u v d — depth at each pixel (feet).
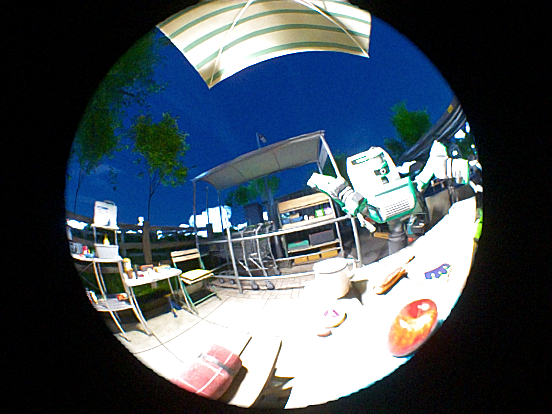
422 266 0.336
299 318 2.371
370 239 7.339
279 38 1.098
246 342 0.824
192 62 1.167
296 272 6.113
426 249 0.442
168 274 2.459
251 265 8.920
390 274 0.481
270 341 0.842
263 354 0.607
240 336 0.939
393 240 1.687
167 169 8.331
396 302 0.250
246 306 3.372
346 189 1.298
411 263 0.472
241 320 2.519
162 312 1.909
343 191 1.316
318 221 6.635
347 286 0.636
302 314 2.529
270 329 2.065
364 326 0.244
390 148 38.795
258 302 3.621
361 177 2.621
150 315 1.367
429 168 0.893
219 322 2.313
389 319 0.193
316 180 2.001
